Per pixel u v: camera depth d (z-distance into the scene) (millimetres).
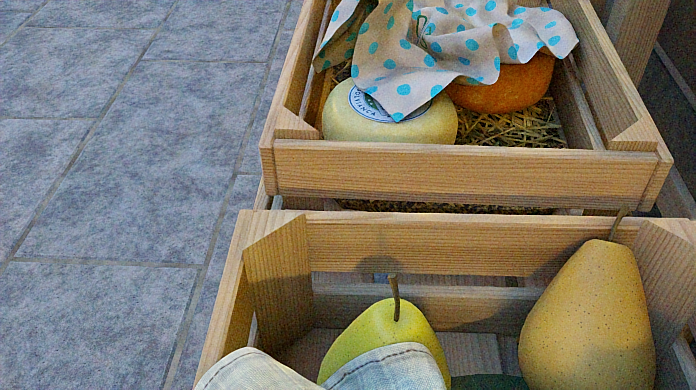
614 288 272
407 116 411
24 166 1162
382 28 439
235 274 274
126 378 809
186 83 1385
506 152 338
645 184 343
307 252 315
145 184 1116
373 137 401
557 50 468
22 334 866
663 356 320
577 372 264
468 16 503
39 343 854
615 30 512
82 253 986
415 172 352
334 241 309
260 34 1561
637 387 264
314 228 303
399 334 233
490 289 340
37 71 1439
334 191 368
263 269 296
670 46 1073
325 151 346
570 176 344
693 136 981
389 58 458
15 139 1230
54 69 1444
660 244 287
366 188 364
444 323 356
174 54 1490
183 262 970
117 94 1360
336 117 417
